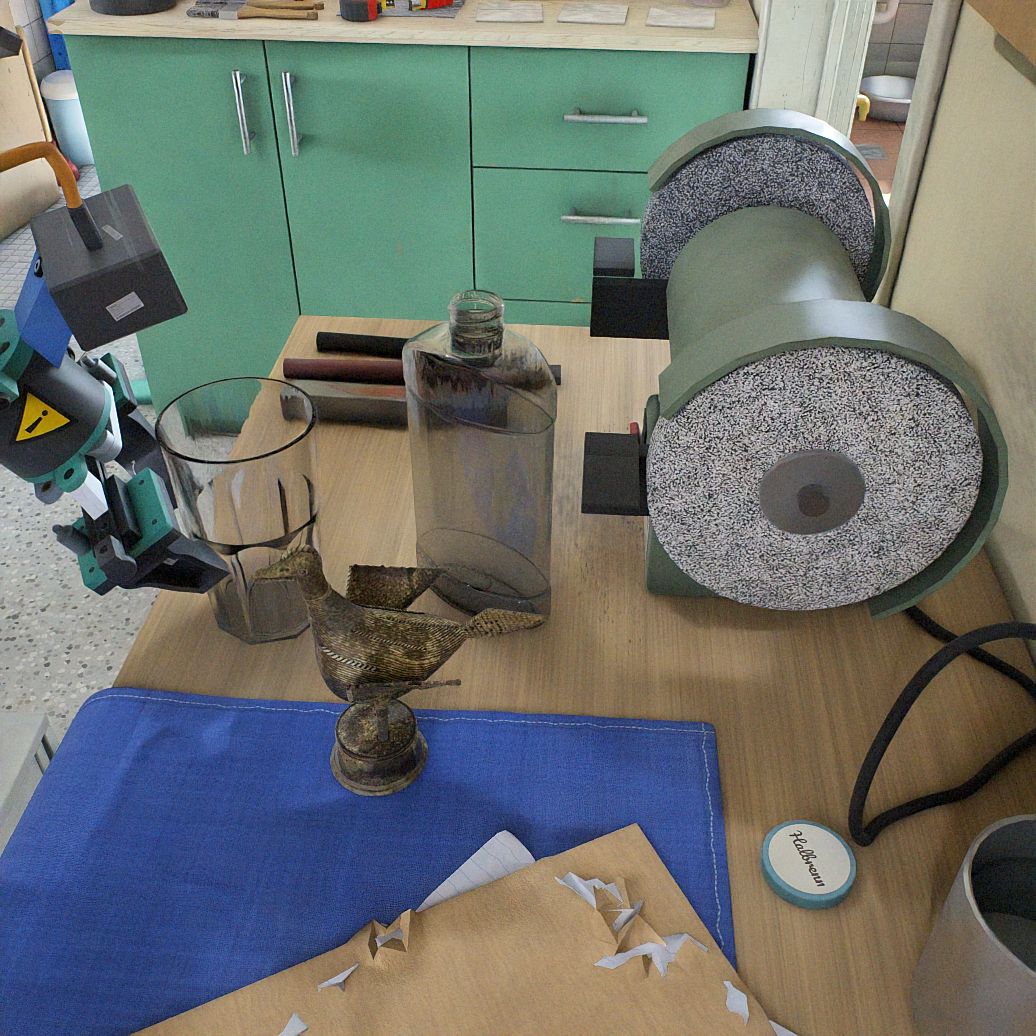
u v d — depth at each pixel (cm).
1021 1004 36.4
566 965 43.8
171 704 55.2
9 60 302.9
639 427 76.6
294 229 194.4
